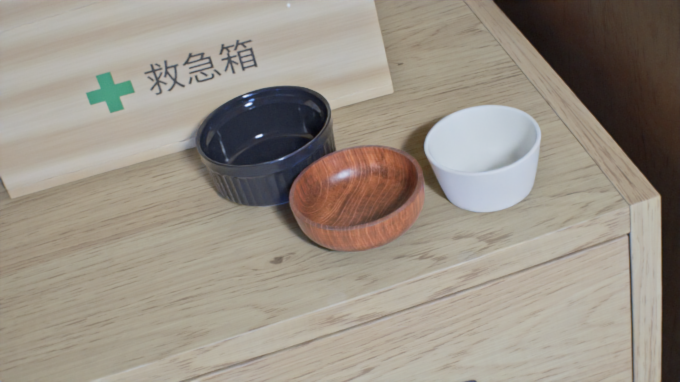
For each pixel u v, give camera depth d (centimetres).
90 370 57.1
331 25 69.4
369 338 59.5
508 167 58.2
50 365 58.1
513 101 69.5
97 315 60.8
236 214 65.9
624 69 66.6
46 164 71.8
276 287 59.5
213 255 63.0
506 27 77.5
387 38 79.8
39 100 68.8
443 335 60.8
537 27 82.4
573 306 62.2
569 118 66.6
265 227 64.2
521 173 59.1
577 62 75.5
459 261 58.1
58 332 60.2
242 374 58.7
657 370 67.9
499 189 59.3
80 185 72.4
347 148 63.8
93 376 56.6
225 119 69.2
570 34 75.0
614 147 63.3
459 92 71.7
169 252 64.2
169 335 58.1
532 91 70.0
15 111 68.9
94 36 66.8
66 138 70.8
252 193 64.5
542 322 62.3
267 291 59.4
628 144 70.3
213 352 57.2
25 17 65.1
